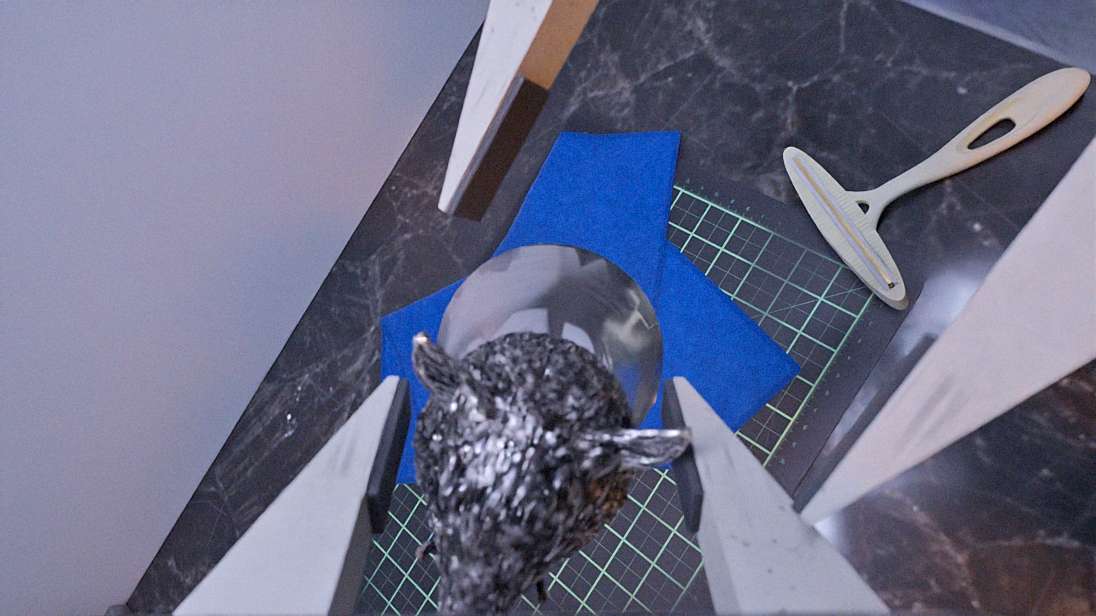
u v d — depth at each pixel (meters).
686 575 0.461
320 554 0.103
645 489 0.486
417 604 0.542
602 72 0.593
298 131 0.582
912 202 0.459
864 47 0.499
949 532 0.405
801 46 0.520
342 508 0.111
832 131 0.494
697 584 0.456
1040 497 0.391
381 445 0.126
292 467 0.634
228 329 0.622
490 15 0.148
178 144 0.516
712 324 0.493
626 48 0.588
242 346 0.641
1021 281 0.092
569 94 0.602
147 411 0.601
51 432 0.548
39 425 0.539
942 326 0.433
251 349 0.650
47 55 0.434
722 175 0.522
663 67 0.568
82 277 0.511
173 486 0.658
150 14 0.464
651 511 0.481
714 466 0.122
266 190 0.585
